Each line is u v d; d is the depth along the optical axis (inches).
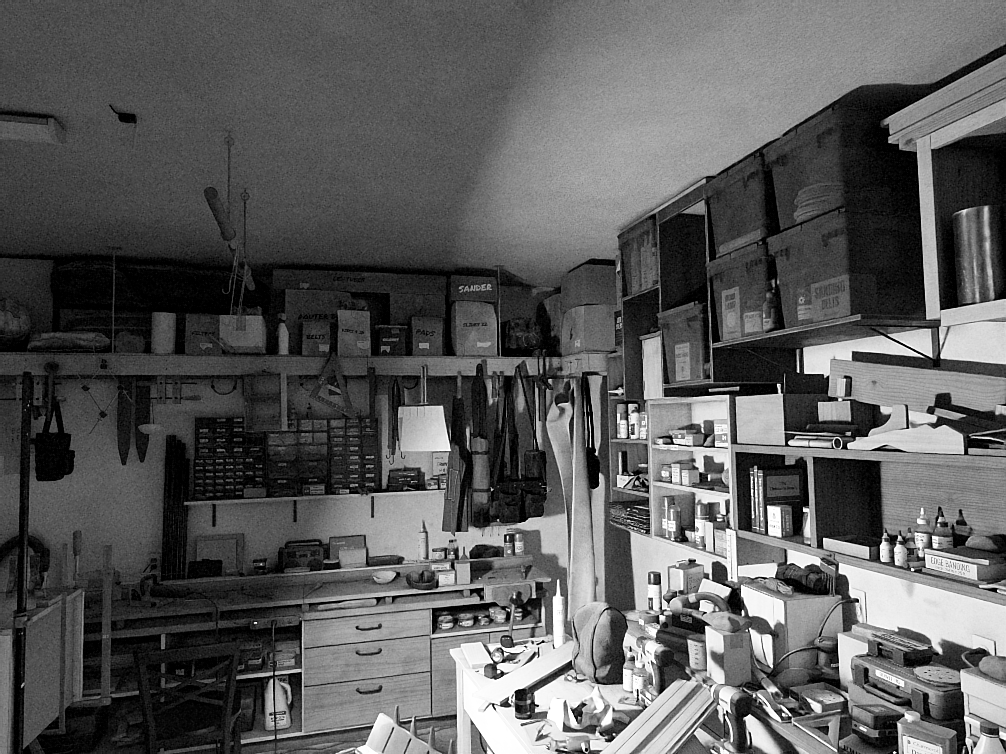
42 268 151.02
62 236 136.87
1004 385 74.70
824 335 93.64
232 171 103.58
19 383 141.06
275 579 158.15
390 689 154.76
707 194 109.06
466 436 170.31
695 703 84.76
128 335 151.16
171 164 100.38
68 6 62.39
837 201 83.13
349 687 152.30
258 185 109.84
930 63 75.39
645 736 78.31
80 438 162.59
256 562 165.12
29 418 92.17
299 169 103.27
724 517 123.28
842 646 90.78
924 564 80.90
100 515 162.76
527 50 71.23
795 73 77.04
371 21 65.58
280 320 155.29
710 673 97.02
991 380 76.12
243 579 156.22
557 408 155.03
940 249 73.51
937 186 73.95
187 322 149.09
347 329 158.58
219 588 154.70
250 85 77.49
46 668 101.76
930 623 87.60
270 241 143.45
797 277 97.91
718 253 108.95
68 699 109.33
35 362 140.11
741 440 111.23
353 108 83.61
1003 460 68.29
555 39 69.26
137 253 151.32
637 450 160.02
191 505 168.45
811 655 98.12
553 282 191.64
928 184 74.30
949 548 78.56
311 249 150.62
